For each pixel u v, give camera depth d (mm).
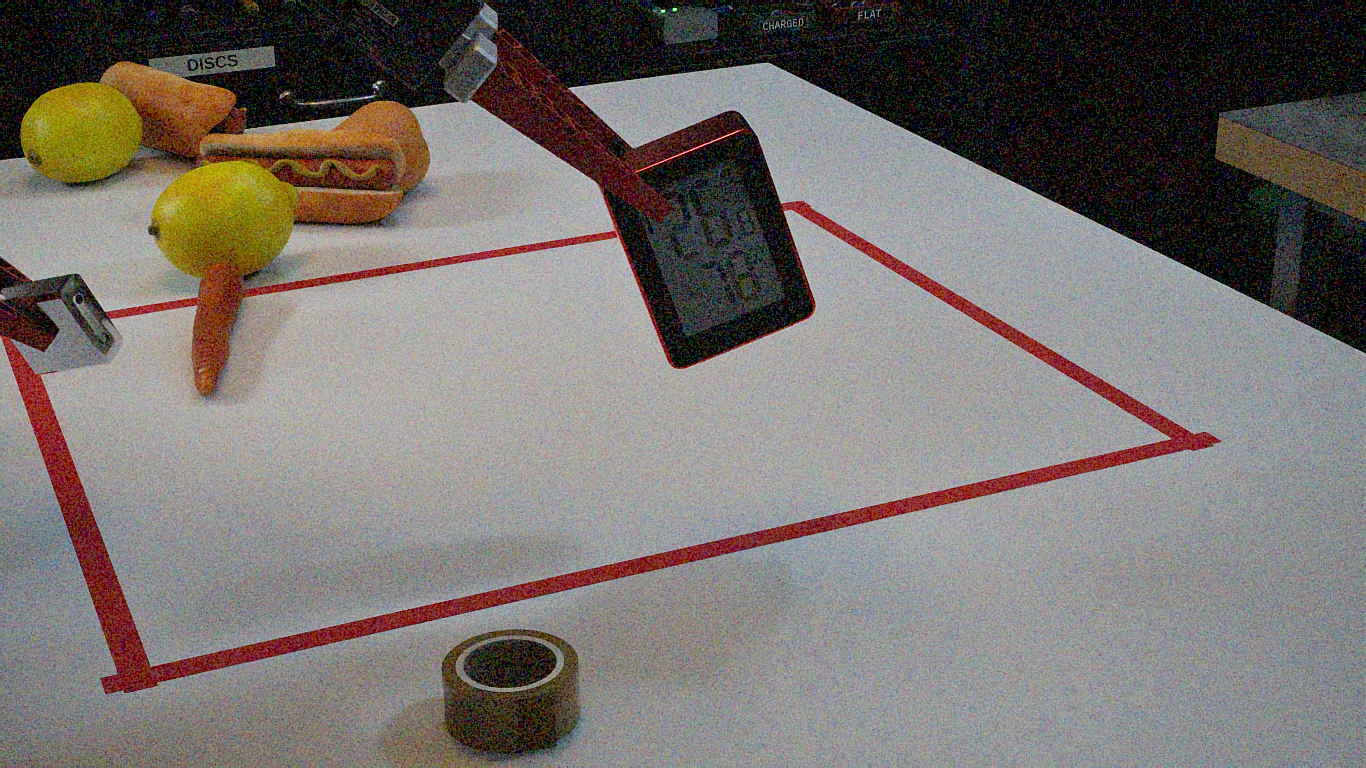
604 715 815
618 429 1074
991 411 1088
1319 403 1091
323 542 959
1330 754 781
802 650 859
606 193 882
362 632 879
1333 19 3373
